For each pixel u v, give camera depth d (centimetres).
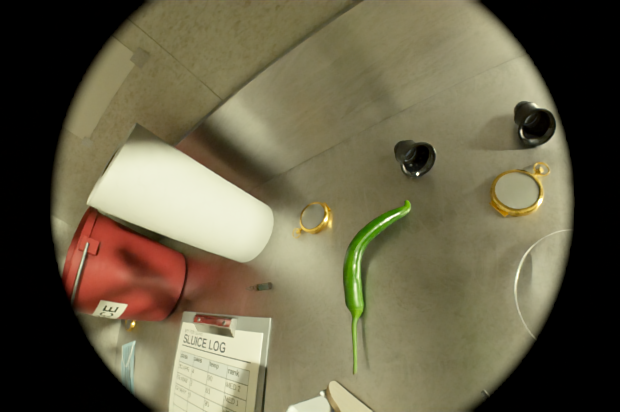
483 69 27.1
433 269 21.6
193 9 21.1
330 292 26.7
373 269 25.0
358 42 24.5
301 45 24.5
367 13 21.9
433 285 20.9
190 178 26.8
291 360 25.4
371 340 21.8
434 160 25.2
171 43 23.7
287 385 24.2
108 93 27.1
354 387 20.5
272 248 35.3
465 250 20.6
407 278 22.6
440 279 20.8
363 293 24.4
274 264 33.6
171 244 56.6
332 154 37.0
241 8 21.8
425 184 25.9
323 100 30.6
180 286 44.2
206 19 22.2
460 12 21.3
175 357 36.6
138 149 22.1
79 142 33.0
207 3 20.9
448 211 23.1
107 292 33.0
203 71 27.1
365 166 32.1
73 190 42.9
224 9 21.6
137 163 21.9
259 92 28.9
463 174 23.8
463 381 16.0
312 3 22.0
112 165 20.2
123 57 23.7
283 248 34.0
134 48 23.2
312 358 24.2
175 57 25.2
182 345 36.6
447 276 20.6
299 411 15.6
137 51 23.5
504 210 19.4
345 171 33.8
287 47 25.7
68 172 38.3
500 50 24.6
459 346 17.5
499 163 22.0
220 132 33.6
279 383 24.8
